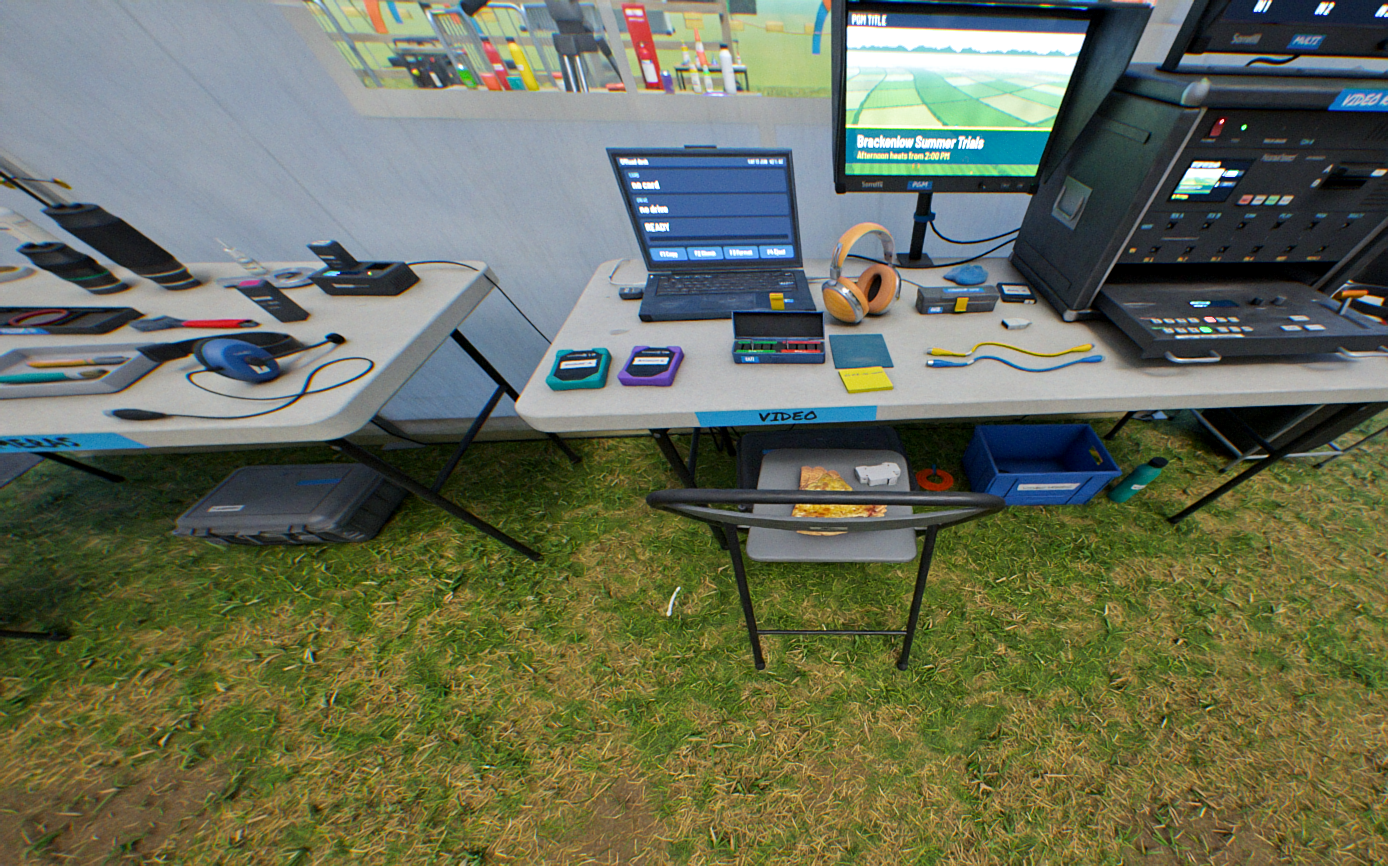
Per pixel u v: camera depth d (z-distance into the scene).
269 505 1.194
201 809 0.871
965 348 0.790
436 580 1.235
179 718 0.976
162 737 0.963
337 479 1.262
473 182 0.918
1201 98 0.551
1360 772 0.977
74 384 0.620
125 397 0.638
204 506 1.186
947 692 1.068
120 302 0.823
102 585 1.199
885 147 0.771
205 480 1.460
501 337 1.257
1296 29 0.598
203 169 0.860
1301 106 0.570
